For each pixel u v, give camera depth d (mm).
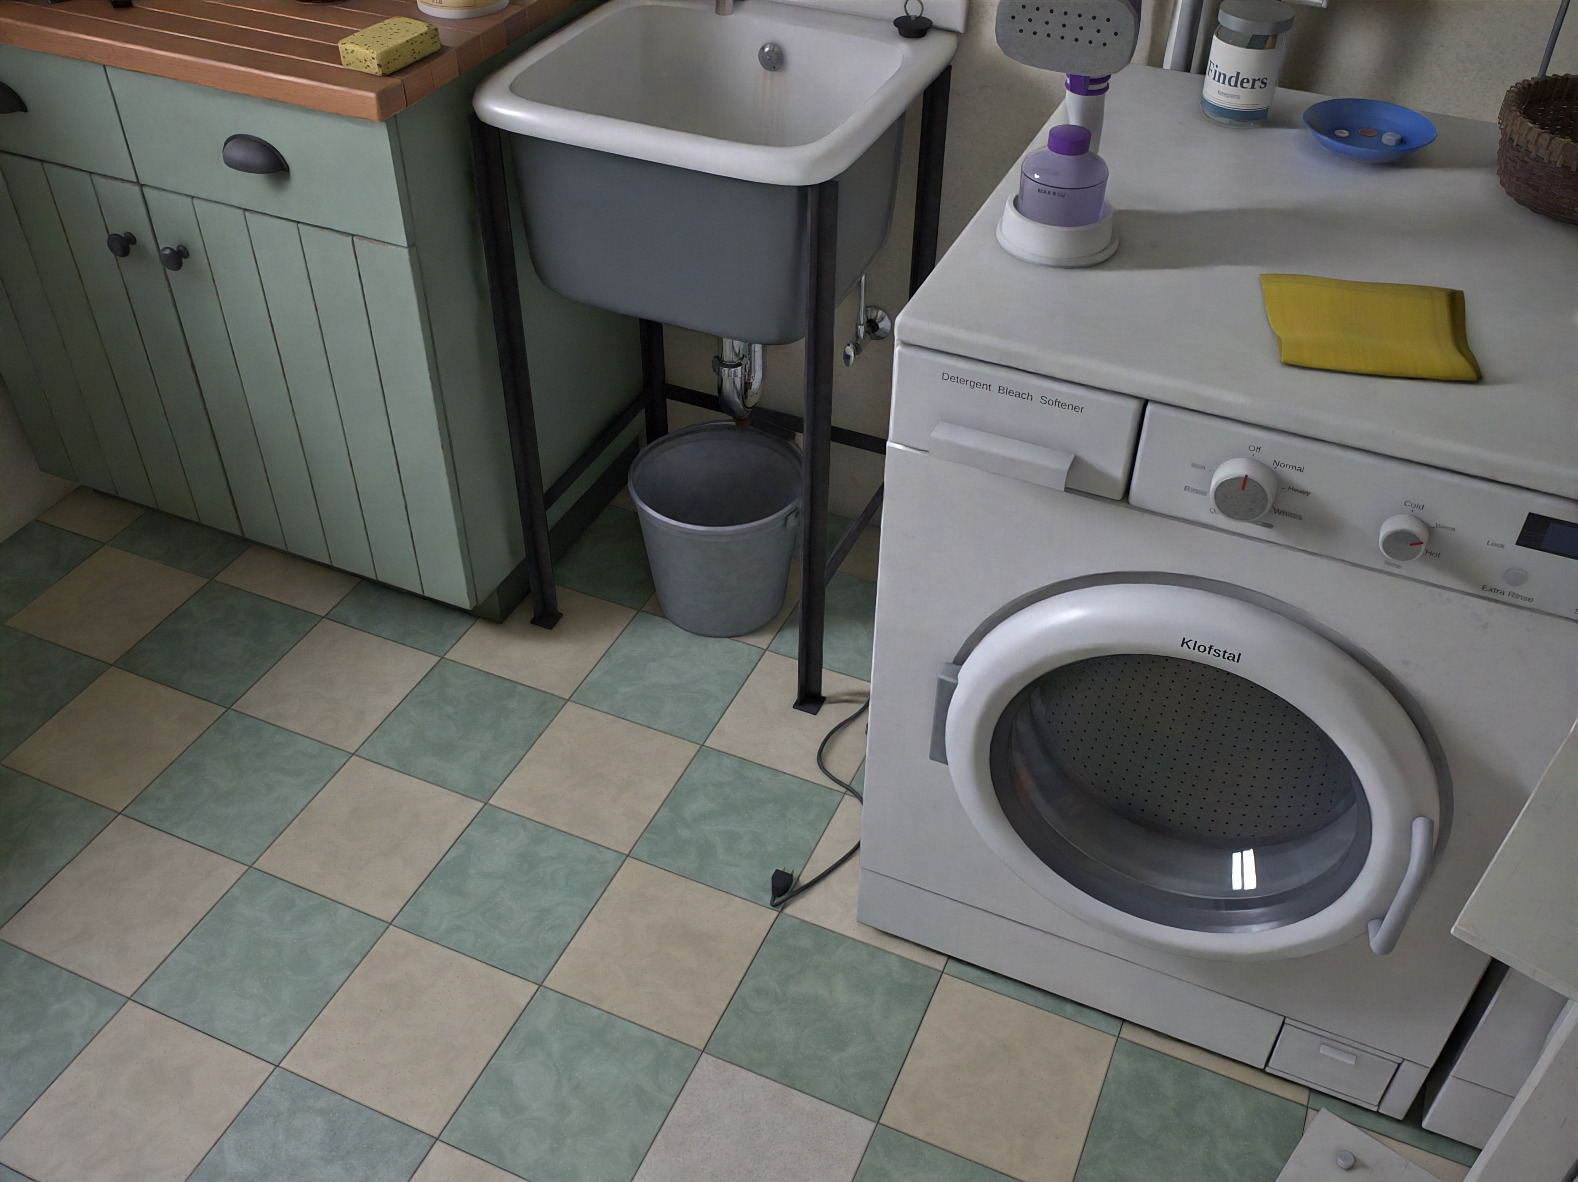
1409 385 1240
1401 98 1806
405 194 1814
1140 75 1758
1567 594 1208
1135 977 1740
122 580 2440
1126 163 1569
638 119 2125
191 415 2240
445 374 2001
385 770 2124
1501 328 1314
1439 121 1663
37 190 2073
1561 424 1198
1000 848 1625
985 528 1424
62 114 1960
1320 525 1264
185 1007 1820
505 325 2032
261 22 1862
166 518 2568
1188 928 1589
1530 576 1212
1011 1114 1722
